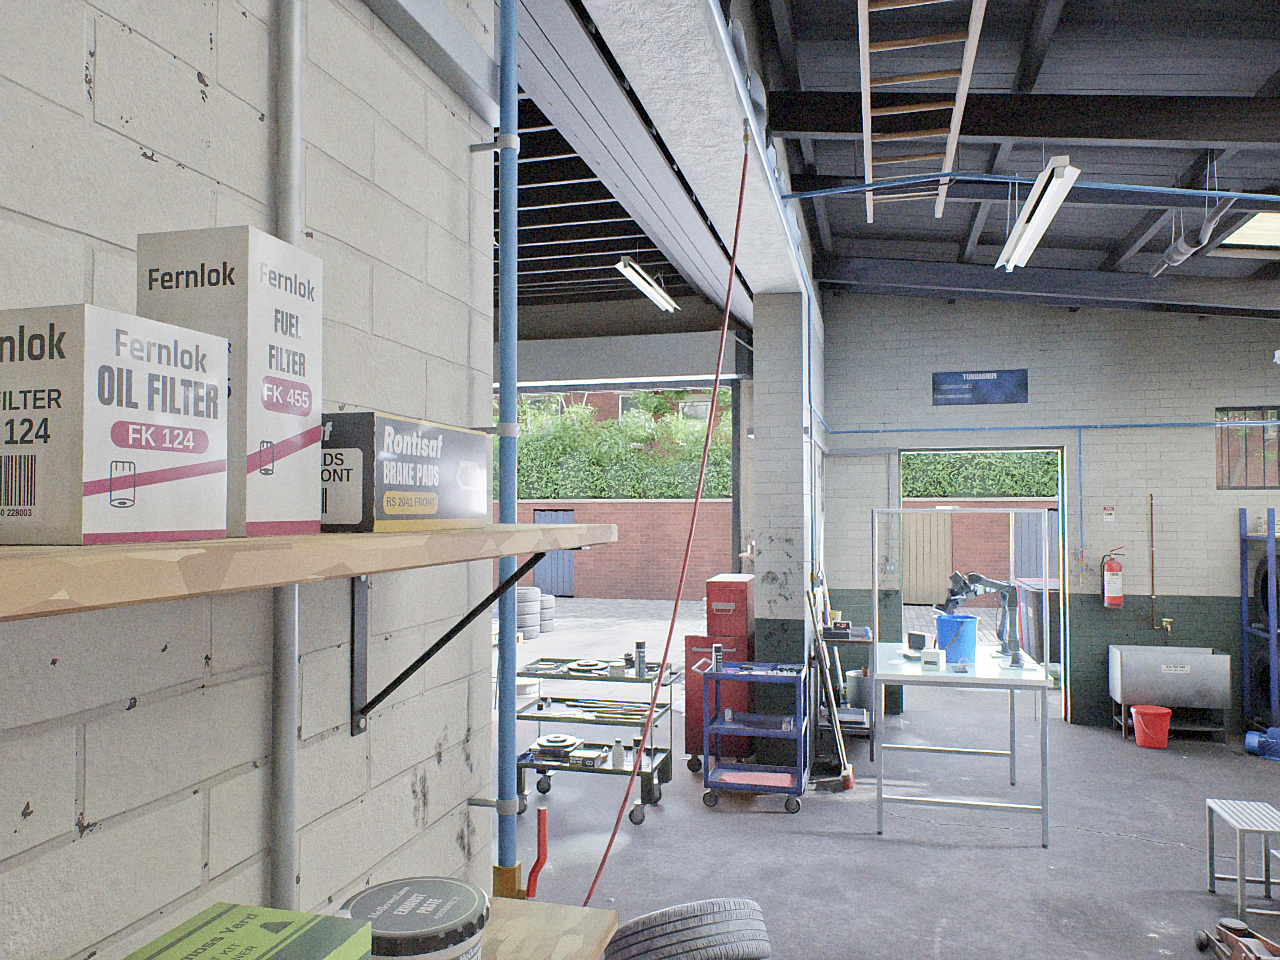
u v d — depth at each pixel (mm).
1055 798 5904
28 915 543
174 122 661
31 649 546
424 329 1022
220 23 708
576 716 5630
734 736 6372
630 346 8564
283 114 760
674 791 6065
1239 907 4086
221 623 704
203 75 690
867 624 8381
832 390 8512
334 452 574
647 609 17027
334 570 430
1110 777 6362
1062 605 8067
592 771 5448
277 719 747
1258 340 7648
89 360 381
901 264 6943
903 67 4207
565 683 9821
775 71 4403
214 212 700
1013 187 5122
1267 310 6998
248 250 487
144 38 634
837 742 6377
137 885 622
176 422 427
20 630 539
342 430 573
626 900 4379
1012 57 3997
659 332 8941
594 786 6177
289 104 761
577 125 4331
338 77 863
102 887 594
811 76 4408
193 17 680
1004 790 6073
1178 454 7777
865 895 4431
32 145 549
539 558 840
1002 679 5104
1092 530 7929
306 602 808
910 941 3959
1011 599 5432
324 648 834
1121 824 5417
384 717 933
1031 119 4037
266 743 754
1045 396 8051
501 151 1123
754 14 3841
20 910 538
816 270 7101
